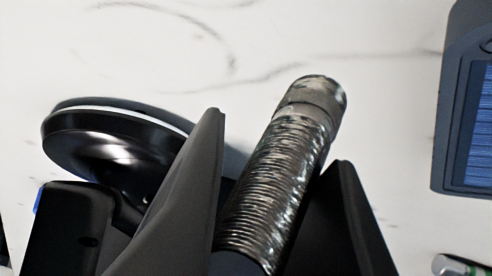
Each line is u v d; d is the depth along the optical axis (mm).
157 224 96
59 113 368
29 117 412
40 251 348
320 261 116
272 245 105
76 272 333
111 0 276
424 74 270
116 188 356
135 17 283
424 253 447
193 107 343
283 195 114
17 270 909
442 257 436
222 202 409
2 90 386
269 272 102
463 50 225
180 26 281
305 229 125
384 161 345
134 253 91
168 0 267
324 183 125
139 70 323
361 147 337
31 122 418
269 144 127
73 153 376
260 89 311
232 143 370
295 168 120
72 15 294
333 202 119
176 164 120
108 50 313
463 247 421
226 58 294
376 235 111
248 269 103
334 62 277
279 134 128
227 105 332
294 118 133
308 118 133
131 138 350
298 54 278
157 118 366
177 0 265
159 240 94
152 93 341
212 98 330
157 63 313
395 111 300
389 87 284
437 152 288
